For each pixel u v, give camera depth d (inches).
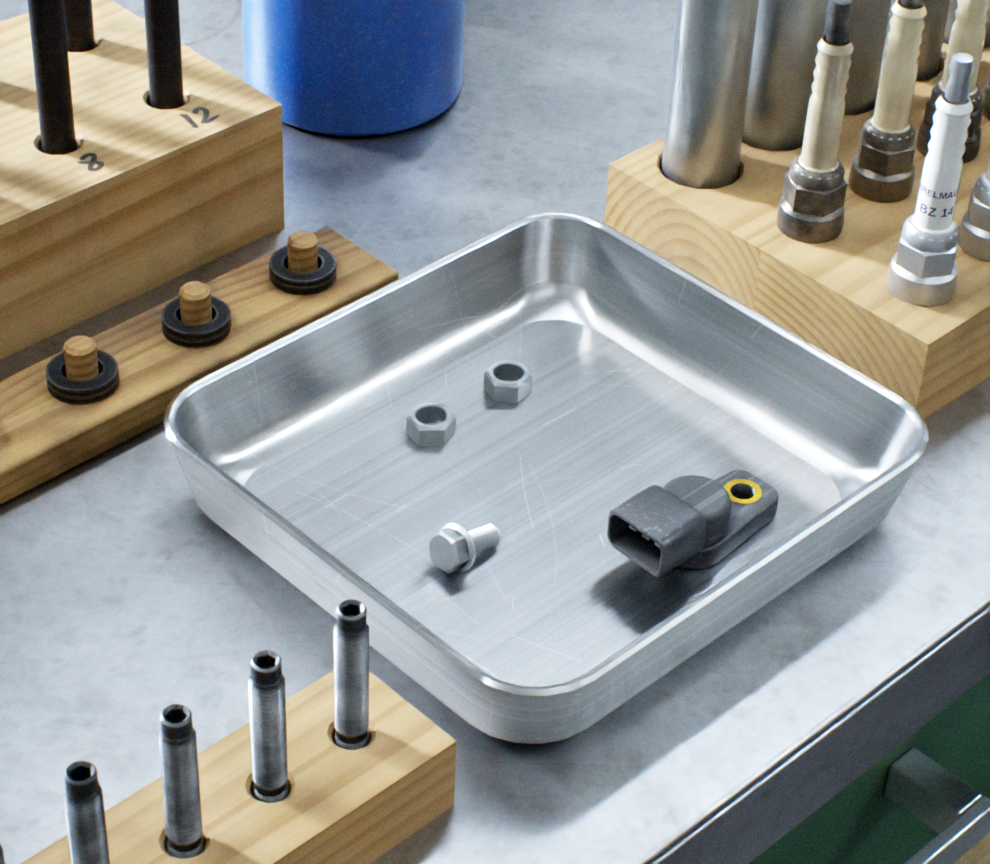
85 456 24.50
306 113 29.88
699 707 22.02
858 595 23.37
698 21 25.94
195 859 19.18
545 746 21.54
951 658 23.39
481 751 21.46
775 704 22.09
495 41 32.25
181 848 19.22
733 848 21.73
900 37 25.96
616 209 27.81
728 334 25.50
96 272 26.38
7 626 22.54
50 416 24.44
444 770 20.47
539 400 25.49
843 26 24.91
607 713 21.55
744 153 27.86
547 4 33.18
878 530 24.18
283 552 22.49
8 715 21.59
